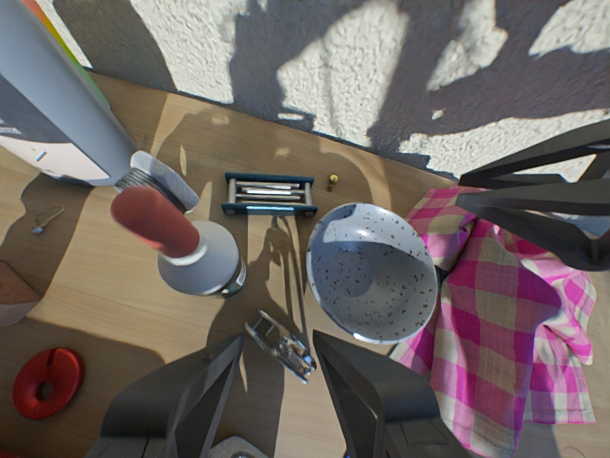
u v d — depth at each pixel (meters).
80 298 0.127
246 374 0.127
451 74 0.165
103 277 0.135
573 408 0.149
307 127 0.252
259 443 0.113
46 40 0.086
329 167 0.213
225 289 0.098
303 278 0.159
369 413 0.079
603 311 0.200
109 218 0.152
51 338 0.115
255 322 0.140
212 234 0.081
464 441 0.120
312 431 0.120
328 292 0.146
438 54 0.155
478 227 0.167
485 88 0.166
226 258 0.082
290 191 0.179
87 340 0.119
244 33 0.174
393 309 0.140
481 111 0.184
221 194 0.177
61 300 0.124
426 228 0.167
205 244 0.071
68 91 0.101
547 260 0.144
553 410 0.142
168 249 0.055
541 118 0.174
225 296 0.120
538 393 0.145
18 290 0.112
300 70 0.193
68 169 0.135
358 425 0.075
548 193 0.089
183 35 0.185
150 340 0.125
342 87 0.198
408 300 0.137
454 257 0.165
